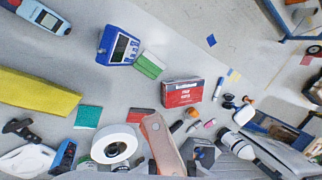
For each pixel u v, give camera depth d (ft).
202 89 1.597
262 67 6.837
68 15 0.989
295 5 5.452
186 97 1.556
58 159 1.141
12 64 0.986
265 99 8.283
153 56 1.334
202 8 4.359
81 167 1.395
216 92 1.890
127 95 1.440
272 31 6.019
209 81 1.810
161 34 1.304
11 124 1.034
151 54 1.319
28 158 1.222
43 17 0.875
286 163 3.015
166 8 3.949
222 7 4.610
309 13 5.137
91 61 1.173
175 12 4.093
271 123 8.075
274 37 6.234
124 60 1.056
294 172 2.829
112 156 1.401
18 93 0.998
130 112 1.509
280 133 7.937
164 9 3.940
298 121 12.093
